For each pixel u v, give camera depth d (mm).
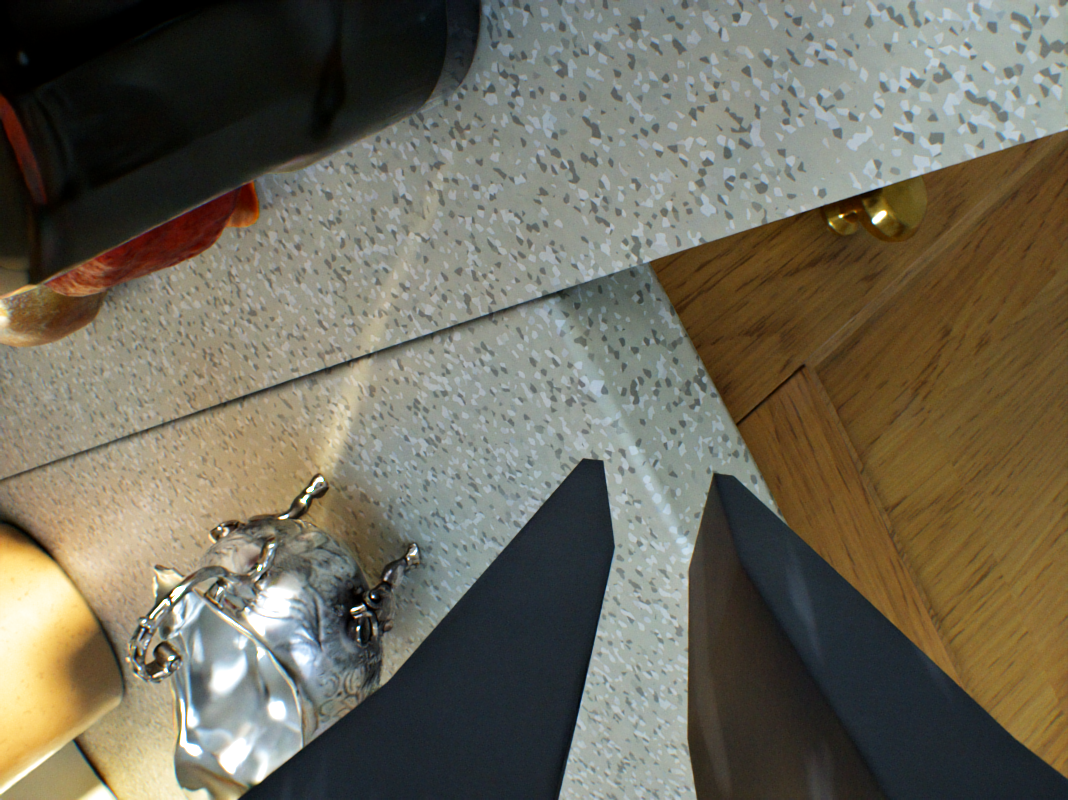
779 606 97
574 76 370
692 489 440
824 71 321
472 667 85
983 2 287
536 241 410
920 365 574
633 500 439
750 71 335
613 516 449
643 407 433
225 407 572
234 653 580
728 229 363
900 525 560
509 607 92
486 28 381
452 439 483
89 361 632
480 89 394
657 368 439
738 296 516
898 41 305
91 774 937
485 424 467
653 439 434
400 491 519
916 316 582
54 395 675
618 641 480
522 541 102
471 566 514
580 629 91
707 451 445
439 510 509
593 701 507
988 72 295
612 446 433
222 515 619
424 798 72
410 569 532
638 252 387
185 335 564
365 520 544
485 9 378
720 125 348
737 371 510
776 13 322
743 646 102
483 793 73
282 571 506
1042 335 621
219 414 577
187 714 567
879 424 558
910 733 83
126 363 609
